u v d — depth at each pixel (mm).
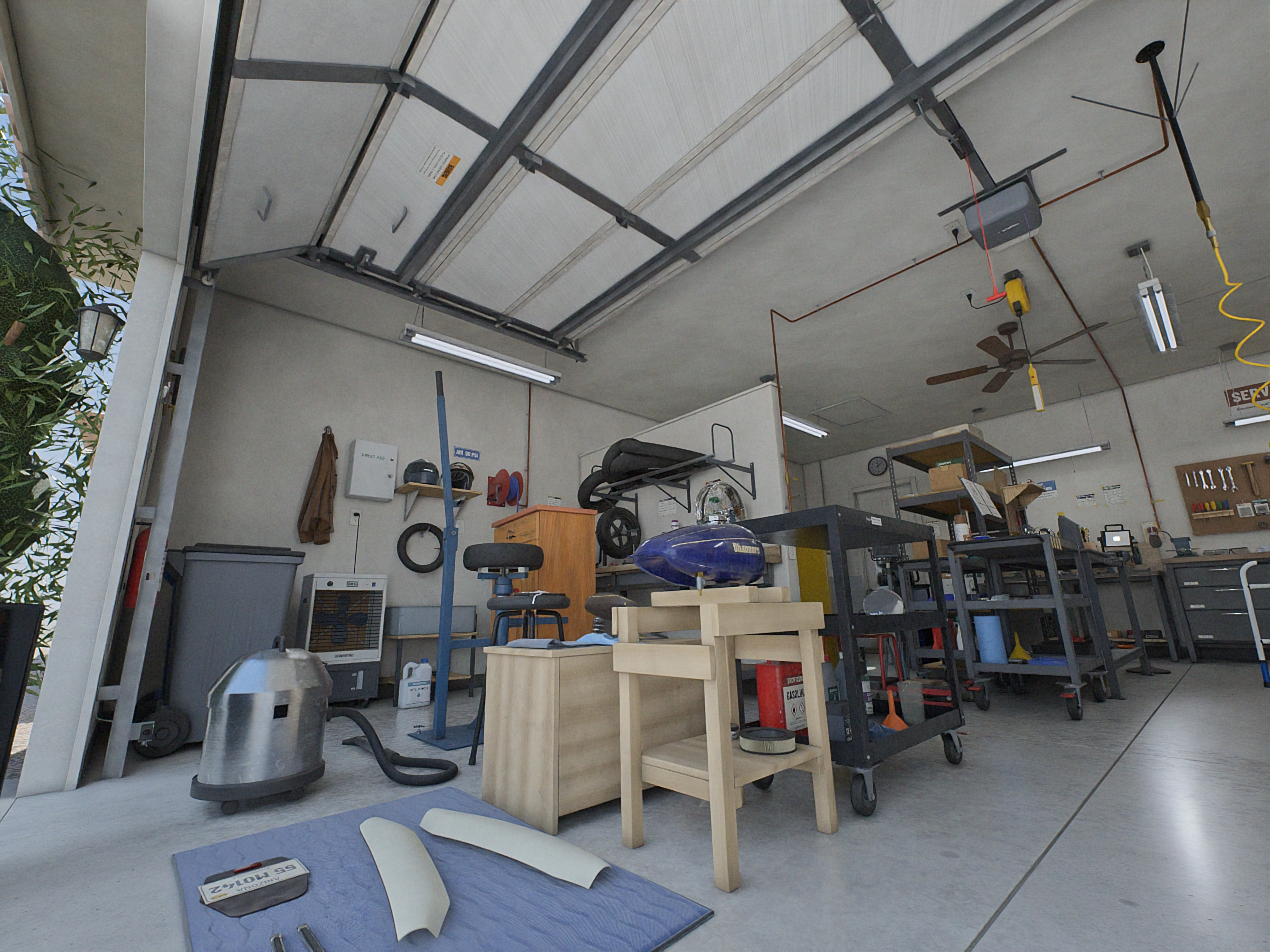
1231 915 943
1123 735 2220
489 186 2437
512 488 4532
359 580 3500
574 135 2189
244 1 1403
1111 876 1088
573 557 3427
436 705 2482
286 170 2112
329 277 3544
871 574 7444
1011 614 3907
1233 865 1119
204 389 3484
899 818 1414
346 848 1290
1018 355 4222
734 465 3676
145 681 3032
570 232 2744
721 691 1161
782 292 3846
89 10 2066
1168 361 5129
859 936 911
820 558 3899
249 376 3667
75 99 2412
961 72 1972
